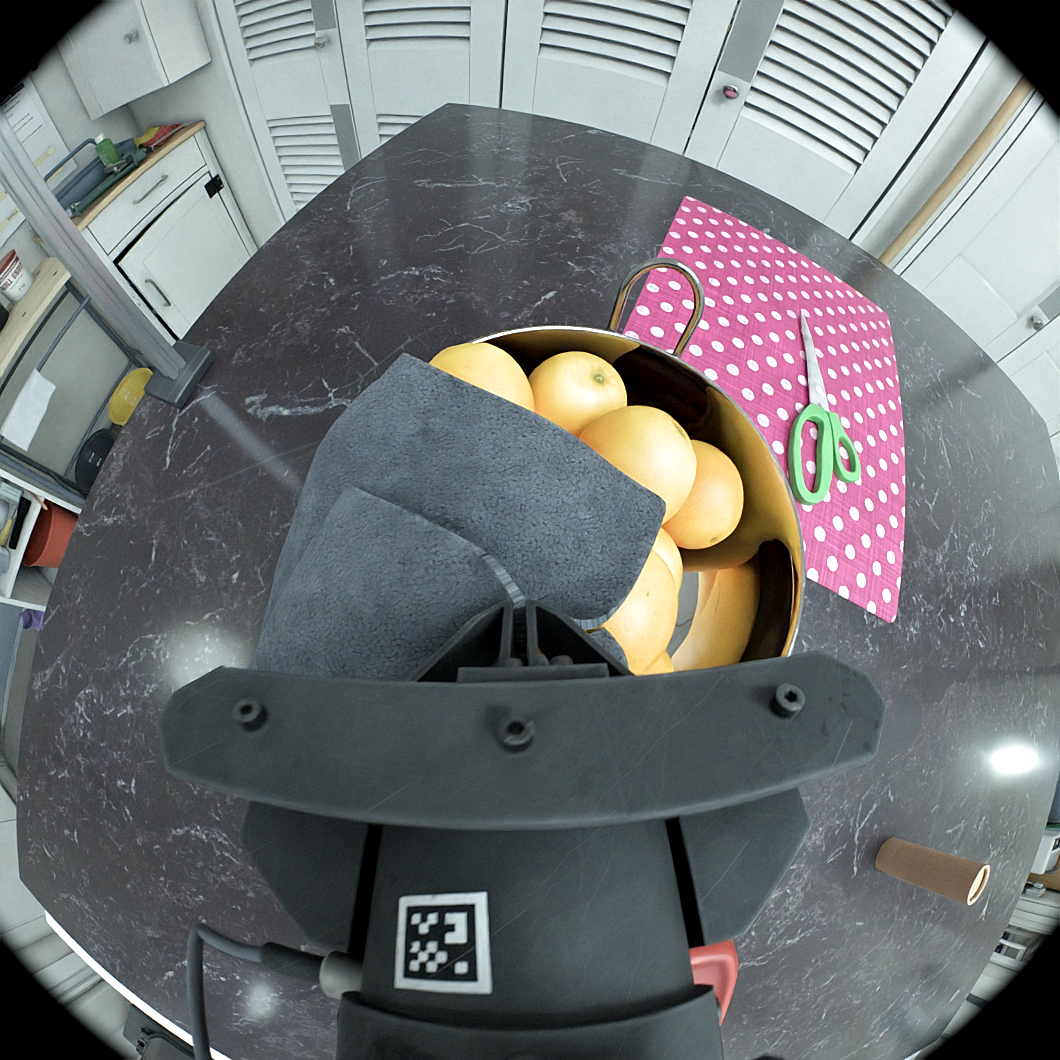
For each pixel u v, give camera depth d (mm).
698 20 333
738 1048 151
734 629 244
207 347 314
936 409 375
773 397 338
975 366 432
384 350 321
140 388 1132
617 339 240
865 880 212
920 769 245
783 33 293
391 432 174
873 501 318
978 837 214
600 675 61
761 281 391
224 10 323
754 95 435
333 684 55
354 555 145
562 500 158
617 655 145
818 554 297
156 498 269
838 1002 160
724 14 303
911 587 297
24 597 708
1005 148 197
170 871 181
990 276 438
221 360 310
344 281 343
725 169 603
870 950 182
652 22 371
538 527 156
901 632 284
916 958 165
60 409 933
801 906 208
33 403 605
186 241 895
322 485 186
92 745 201
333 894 50
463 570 132
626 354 250
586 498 162
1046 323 392
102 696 216
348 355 317
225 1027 125
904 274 583
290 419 297
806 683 51
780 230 441
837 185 509
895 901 200
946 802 233
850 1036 132
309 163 846
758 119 474
